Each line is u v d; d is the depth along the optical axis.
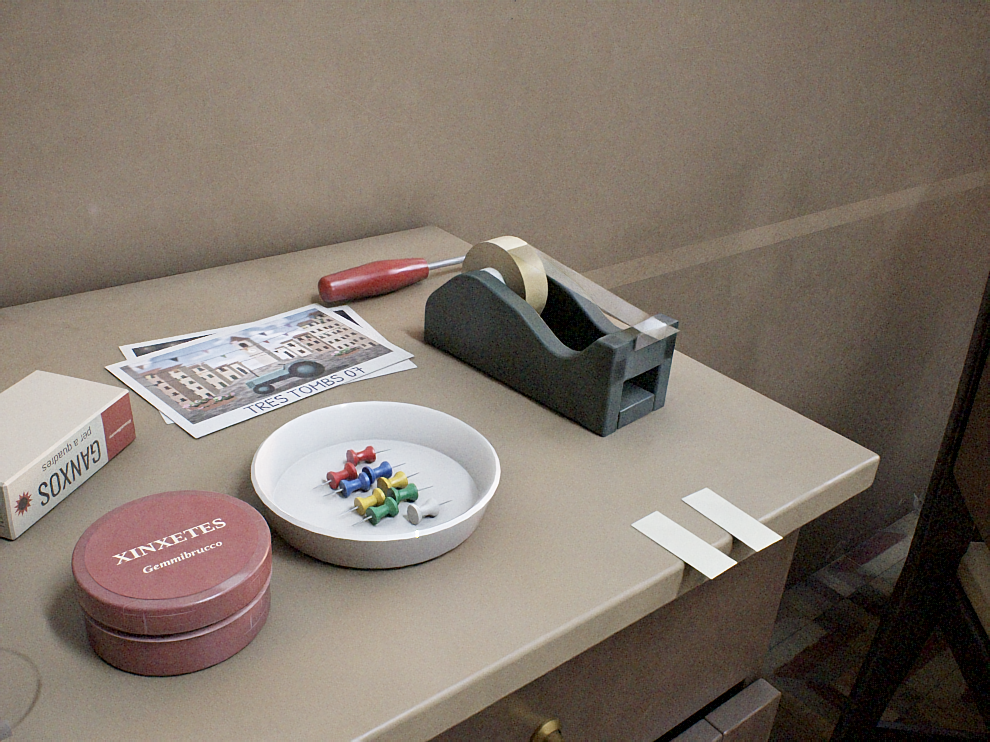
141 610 0.333
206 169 0.673
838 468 0.509
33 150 0.596
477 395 0.553
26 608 0.377
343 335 0.608
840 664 1.502
